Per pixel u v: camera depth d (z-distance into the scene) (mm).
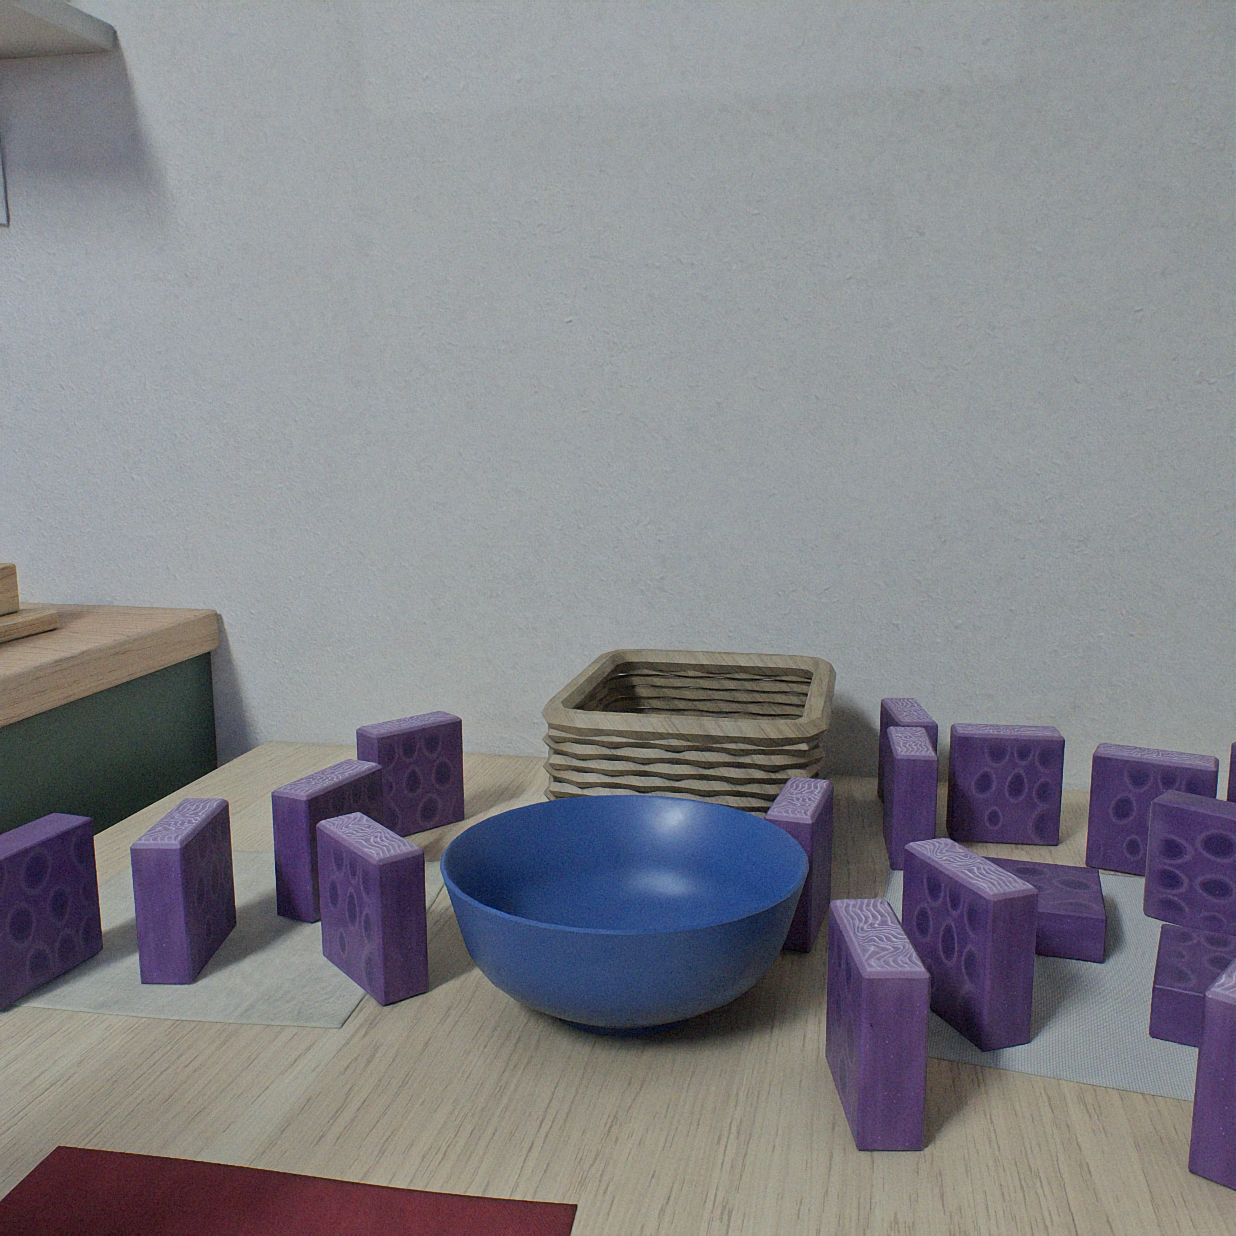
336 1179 428
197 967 580
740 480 884
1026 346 826
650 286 874
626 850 629
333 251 921
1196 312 800
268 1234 400
